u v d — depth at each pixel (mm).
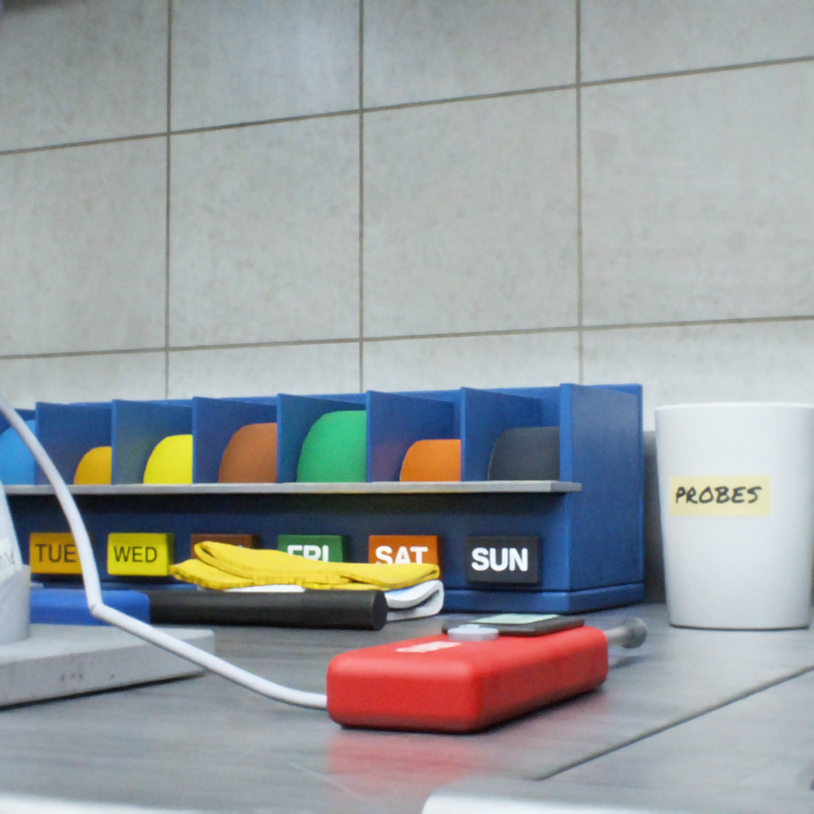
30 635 533
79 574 963
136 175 1180
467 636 452
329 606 750
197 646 544
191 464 985
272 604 762
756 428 740
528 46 1054
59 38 1216
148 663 519
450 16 1079
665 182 1010
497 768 360
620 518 916
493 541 850
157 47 1178
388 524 886
